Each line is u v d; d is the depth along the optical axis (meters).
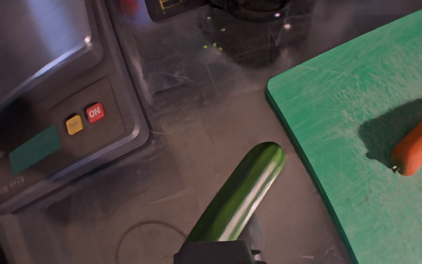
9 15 0.263
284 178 0.299
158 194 0.306
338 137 0.288
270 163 0.269
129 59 0.341
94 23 0.290
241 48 0.331
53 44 0.242
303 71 0.305
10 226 0.312
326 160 0.285
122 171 0.314
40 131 0.283
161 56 0.337
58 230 0.307
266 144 0.279
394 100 0.290
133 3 0.359
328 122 0.292
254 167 0.268
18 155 0.280
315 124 0.293
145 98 0.329
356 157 0.282
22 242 0.307
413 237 0.258
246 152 0.308
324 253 0.280
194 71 0.330
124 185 0.311
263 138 0.309
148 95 0.329
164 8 0.349
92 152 0.274
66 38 0.242
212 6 0.347
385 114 0.288
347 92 0.296
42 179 0.274
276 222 0.292
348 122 0.290
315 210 0.290
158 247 0.295
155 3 0.352
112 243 0.299
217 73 0.327
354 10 0.333
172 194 0.305
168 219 0.301
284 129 0.309
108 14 0.347
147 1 0.354
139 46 0.343
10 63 0.245
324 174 0.282
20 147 0.282
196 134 0.316
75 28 0.243
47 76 0.260
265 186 0.272
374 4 0.333
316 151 0.287
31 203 0.316
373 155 0.281
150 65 0.336
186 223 0.298
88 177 0.316
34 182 0.273
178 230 0.298
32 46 0.245
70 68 0.270
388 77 0.296
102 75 0.290
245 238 0.291
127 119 0.278
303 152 0.290
